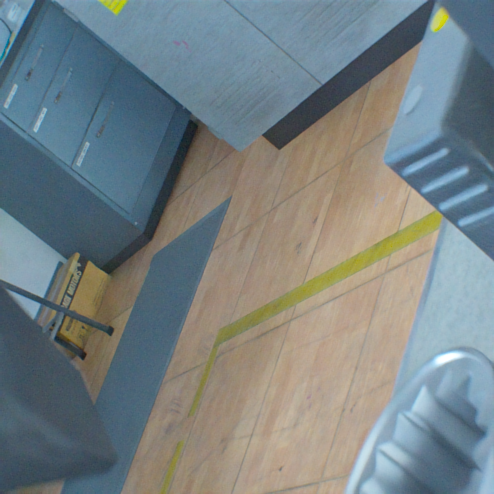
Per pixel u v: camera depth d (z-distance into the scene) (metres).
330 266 2.562
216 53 2.968
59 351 0.102
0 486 0.084
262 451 2.416
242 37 2.869
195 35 2.946
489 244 0.172
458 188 0.164
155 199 4.257
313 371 2.375
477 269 0.259
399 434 0.167
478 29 0.094
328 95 3.025
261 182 3.340
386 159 0.168
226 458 2.579
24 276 4.728
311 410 2.293
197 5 2.846
